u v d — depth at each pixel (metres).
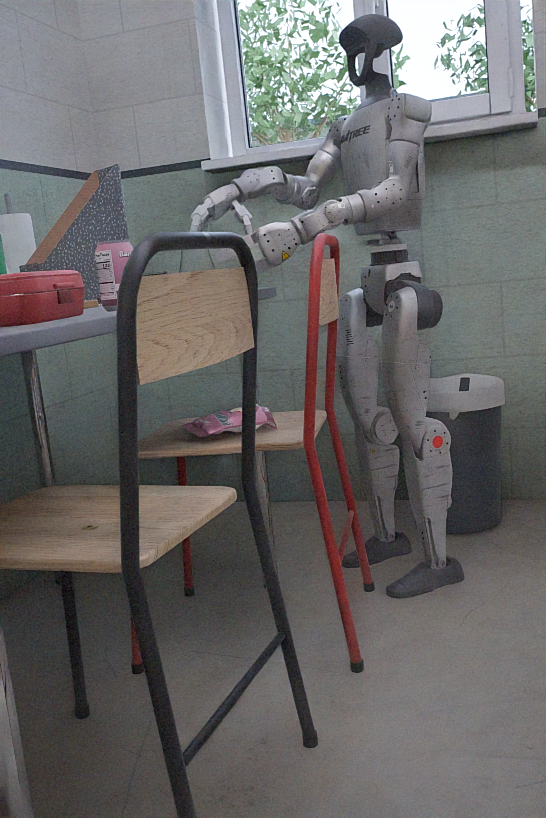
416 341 1.816
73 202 1.977
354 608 1.875
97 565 0.999
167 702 0.974
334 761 1.310
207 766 1.331
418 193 1.851
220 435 1.694
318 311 1.488
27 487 2.280
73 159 2.594
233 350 1.129
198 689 1.582
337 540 2.343
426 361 1.838
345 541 1.721
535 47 2.295
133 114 2.678
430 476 1.885
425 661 1.599
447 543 2.228
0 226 2.000
